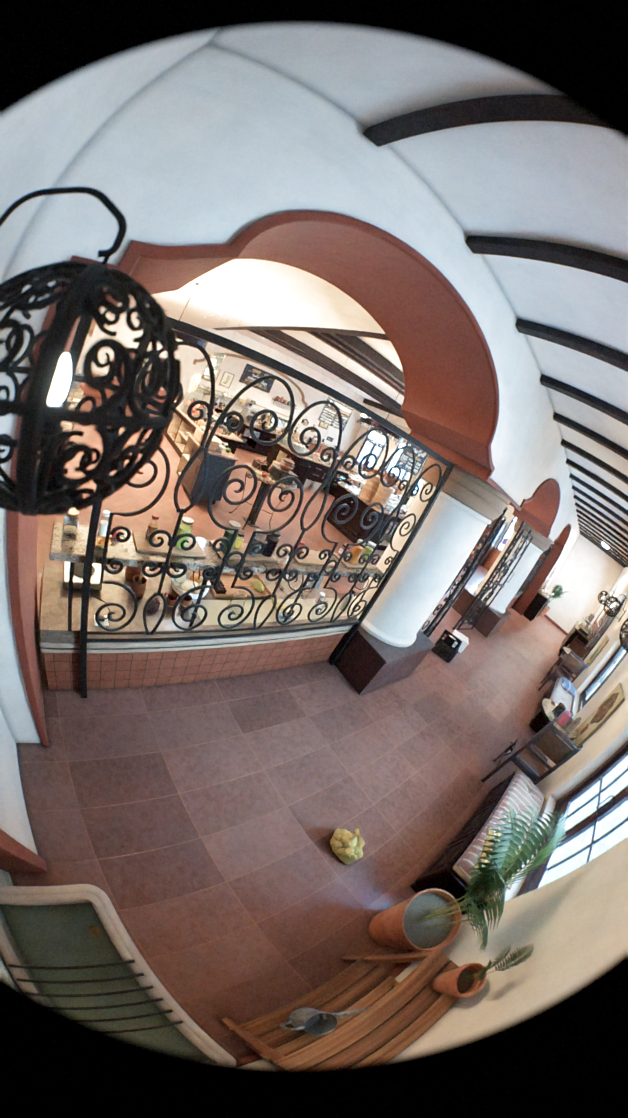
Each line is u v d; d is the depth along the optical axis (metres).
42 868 0.612
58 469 0.301
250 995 0.409
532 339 1.524
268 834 1.459
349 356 7.035
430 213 0.802
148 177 0.403
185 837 1.253
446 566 2.791
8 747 0.980
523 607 8.271
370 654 2.949
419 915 0.839
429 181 0.665
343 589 4.917
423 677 3.664
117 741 1.606
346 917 1.006
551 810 1.530
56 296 0.211
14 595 0.855
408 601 2.945
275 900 1.049
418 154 0.520
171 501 5.041
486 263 1.072
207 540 2.022
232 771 1.796
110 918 0.414
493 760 2.632
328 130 0.440
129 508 4.240
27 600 1.117
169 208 0.504
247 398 13.343
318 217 0.679
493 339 1.415
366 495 6.893
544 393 2.075
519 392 1.842
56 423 0.396
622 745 1.346
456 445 2.241
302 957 0.708
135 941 0.545
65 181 0.286
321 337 6.400
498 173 0.433
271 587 2.887
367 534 6.954
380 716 2.809
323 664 3.204
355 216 0.733
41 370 0.226
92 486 4.282
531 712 3.762
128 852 1.017
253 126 0.373
